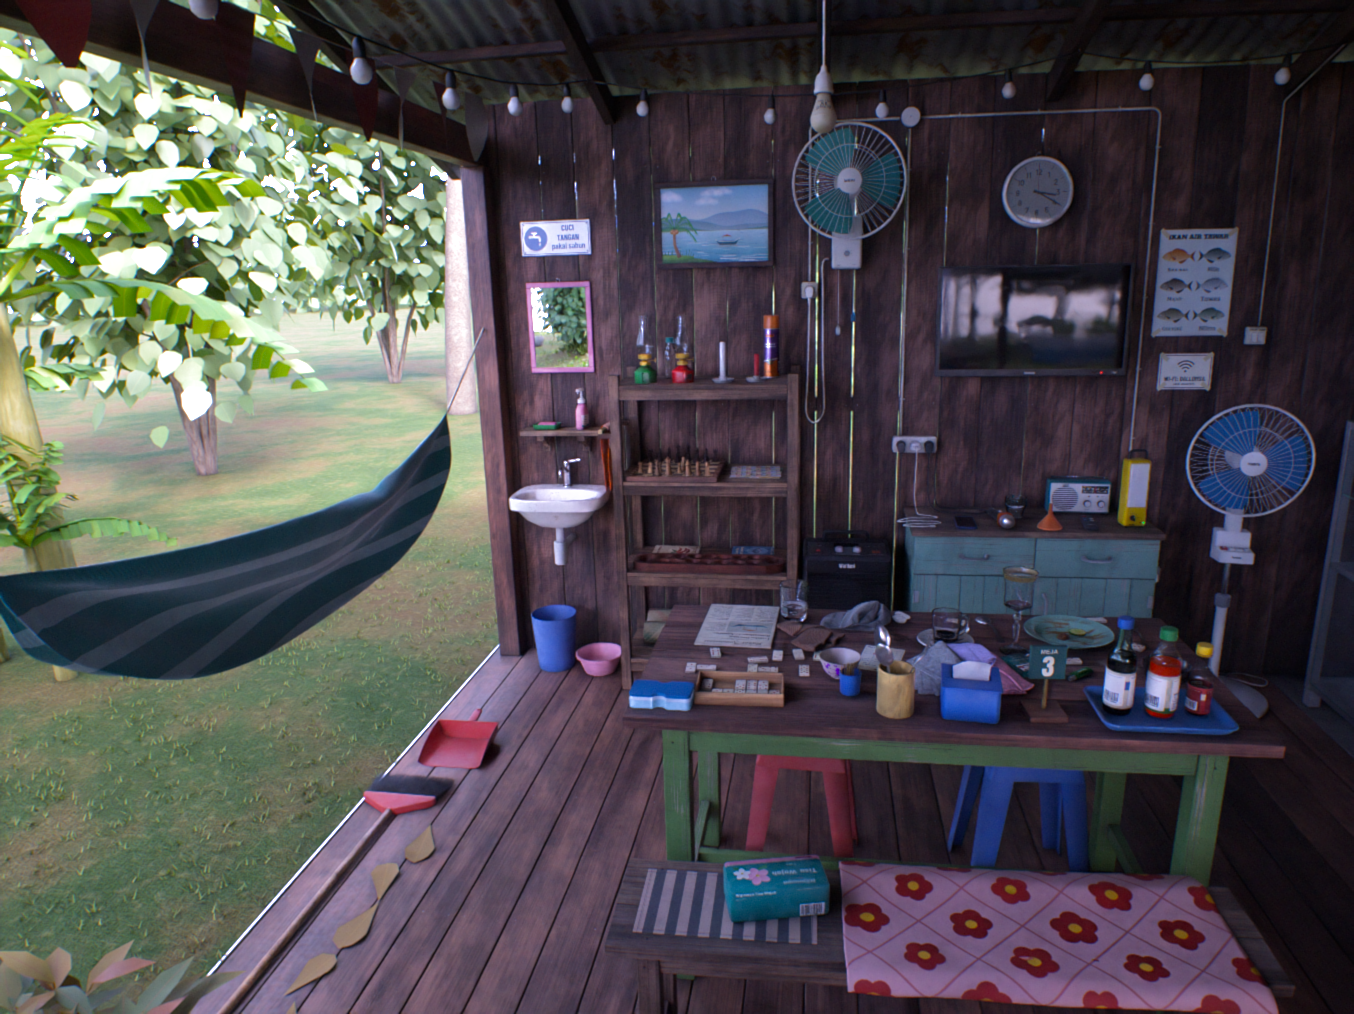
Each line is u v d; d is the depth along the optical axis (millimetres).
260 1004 2089
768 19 3020
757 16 3016
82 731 3450
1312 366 3340
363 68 1809
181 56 1869
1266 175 3204
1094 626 2294
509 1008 2070
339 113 2504
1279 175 3197
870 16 2991
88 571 1665
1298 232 3234
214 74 1976
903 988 1549
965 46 3173
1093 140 3270
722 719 1907
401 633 4388
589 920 2360
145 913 2408
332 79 2463
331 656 4129
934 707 1930
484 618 4561
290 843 2718
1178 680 1801
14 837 2759
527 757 3199
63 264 3921
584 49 3048
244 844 2715
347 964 2216
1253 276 3296
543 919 2368
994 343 3439
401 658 4089
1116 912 1698
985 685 1851
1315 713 3319
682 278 3635
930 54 3213
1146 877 1802
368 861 2626
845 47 3192
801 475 3764
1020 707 1914
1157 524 3582
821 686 2048
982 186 3368
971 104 3302
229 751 3280
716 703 1971
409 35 3145
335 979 2167
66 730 3445
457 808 2891
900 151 3168
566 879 2529
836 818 2347
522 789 2994
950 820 2752
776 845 2658
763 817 2390
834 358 3620
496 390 3775
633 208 3594
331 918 2384
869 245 3488
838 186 3189
